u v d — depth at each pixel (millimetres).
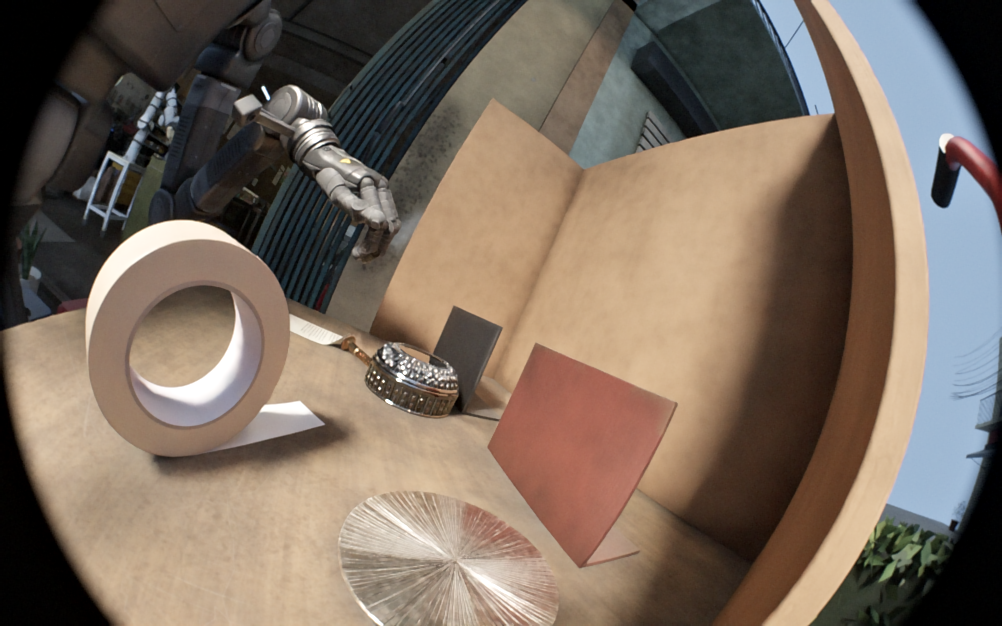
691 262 337
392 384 256
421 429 235
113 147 1110
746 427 210
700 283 316
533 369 249
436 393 267
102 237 852
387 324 503
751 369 228
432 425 254
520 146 572
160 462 52
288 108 238
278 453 112
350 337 332
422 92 1064
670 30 1482
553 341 508
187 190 247
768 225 254
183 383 100
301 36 1882
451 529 119
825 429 106
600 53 1370
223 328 189
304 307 422
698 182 363
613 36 1404
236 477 79
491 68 1102
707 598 97
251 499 75
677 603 95
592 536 128
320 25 2359
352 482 126
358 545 82
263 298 97
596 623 80
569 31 1252
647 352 346
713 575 122
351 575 66
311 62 3235
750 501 172
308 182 944
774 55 1113
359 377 278
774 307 227
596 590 105
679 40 1530
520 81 1177
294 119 247
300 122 248
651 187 445
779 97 1414
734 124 2010
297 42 2712
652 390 318
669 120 1723
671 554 150
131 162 970
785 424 178
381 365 263
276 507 81
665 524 200
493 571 98
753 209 276
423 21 977
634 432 142
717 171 337
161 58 94
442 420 276
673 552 153
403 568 82
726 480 202
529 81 1197
